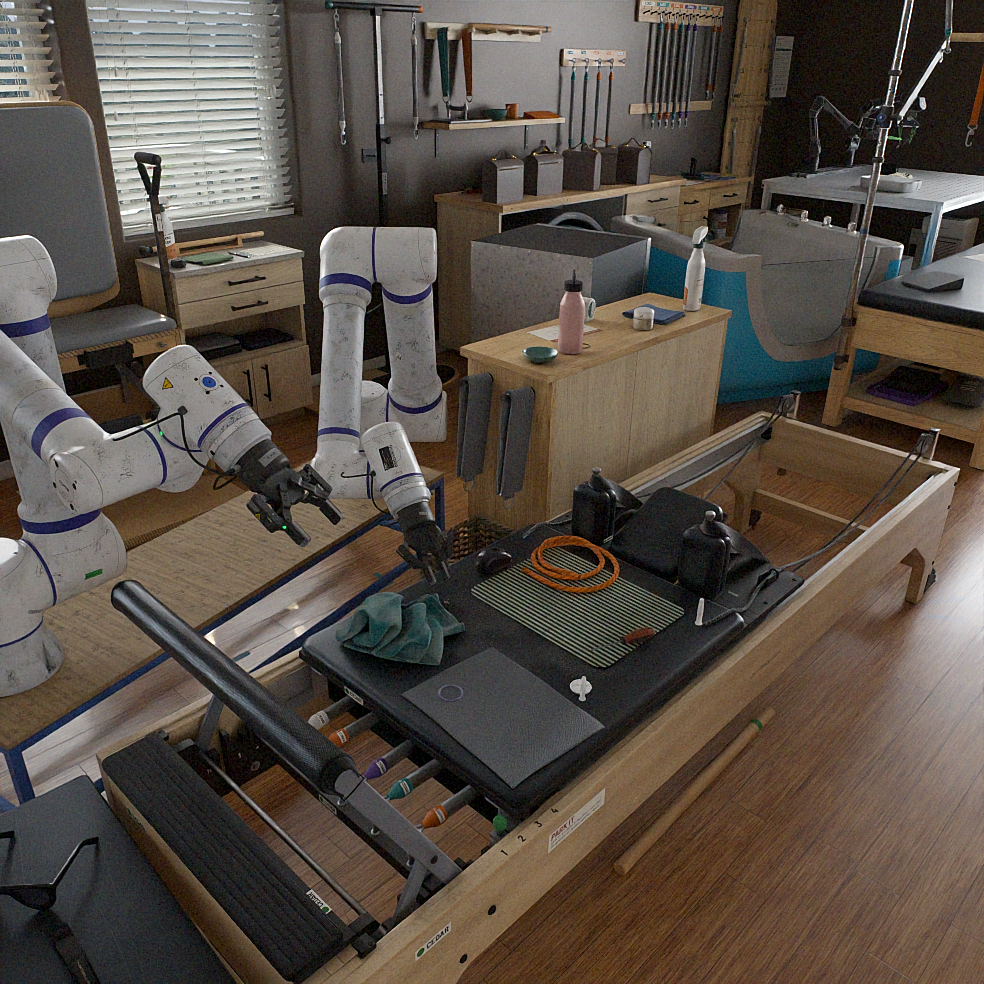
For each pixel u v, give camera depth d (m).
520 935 1.734
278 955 1.161
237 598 2.128
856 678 2.468
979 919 1.777
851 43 6.568
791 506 3.056
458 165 4.730
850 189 4.987
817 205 7.138
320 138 4.069
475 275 3.847
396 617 1.685
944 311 3.641
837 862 1.901
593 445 2.597
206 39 3.609
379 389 2.629
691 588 1.950
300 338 3.993
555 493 2.535
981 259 4.499
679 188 5.437
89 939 1.250
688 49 5.761
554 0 4.842
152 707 2.318
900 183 4.848
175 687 2.392
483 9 4.508
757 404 4.396
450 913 1.270
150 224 3.718
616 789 1.555
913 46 6.288
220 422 1.309
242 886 1.256
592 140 5.452
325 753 1.063
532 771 1.432
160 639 1.290
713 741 2.235
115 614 2.060
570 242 3.791
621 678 1.655
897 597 2.842
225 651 2.539
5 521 3.209
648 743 1.592
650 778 1.654
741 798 2.064
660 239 4.404
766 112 6.824
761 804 2.048
